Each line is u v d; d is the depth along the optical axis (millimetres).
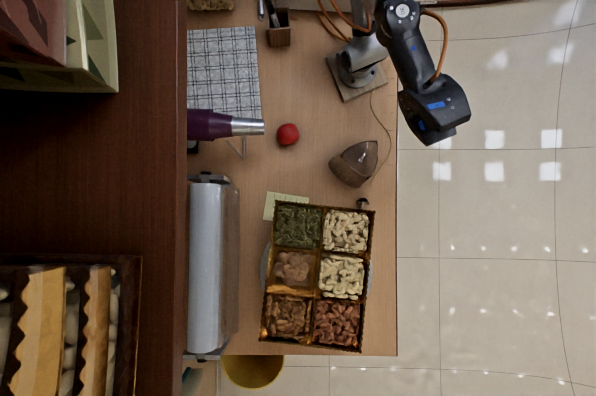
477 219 1863
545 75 1877
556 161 1869
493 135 1871
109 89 297
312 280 872
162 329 302
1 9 205
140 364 301
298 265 847
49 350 204
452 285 1856
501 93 1875
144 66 306
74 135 305
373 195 964
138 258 293
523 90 1876
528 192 1866
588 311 1854
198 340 821
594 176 1867
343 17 768
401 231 1862
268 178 965
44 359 201
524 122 1873
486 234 1861
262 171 966
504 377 1848
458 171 1868
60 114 305
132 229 303
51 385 208
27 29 217
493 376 1848
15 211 303
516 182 1867
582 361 1850
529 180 1867
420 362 1849
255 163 966
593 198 1865
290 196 963
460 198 1865
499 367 1849
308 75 971
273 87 970
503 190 1866
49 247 303
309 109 969
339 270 845
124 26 306
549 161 1869
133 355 292
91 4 268
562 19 1882
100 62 272
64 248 303
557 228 1862
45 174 304
